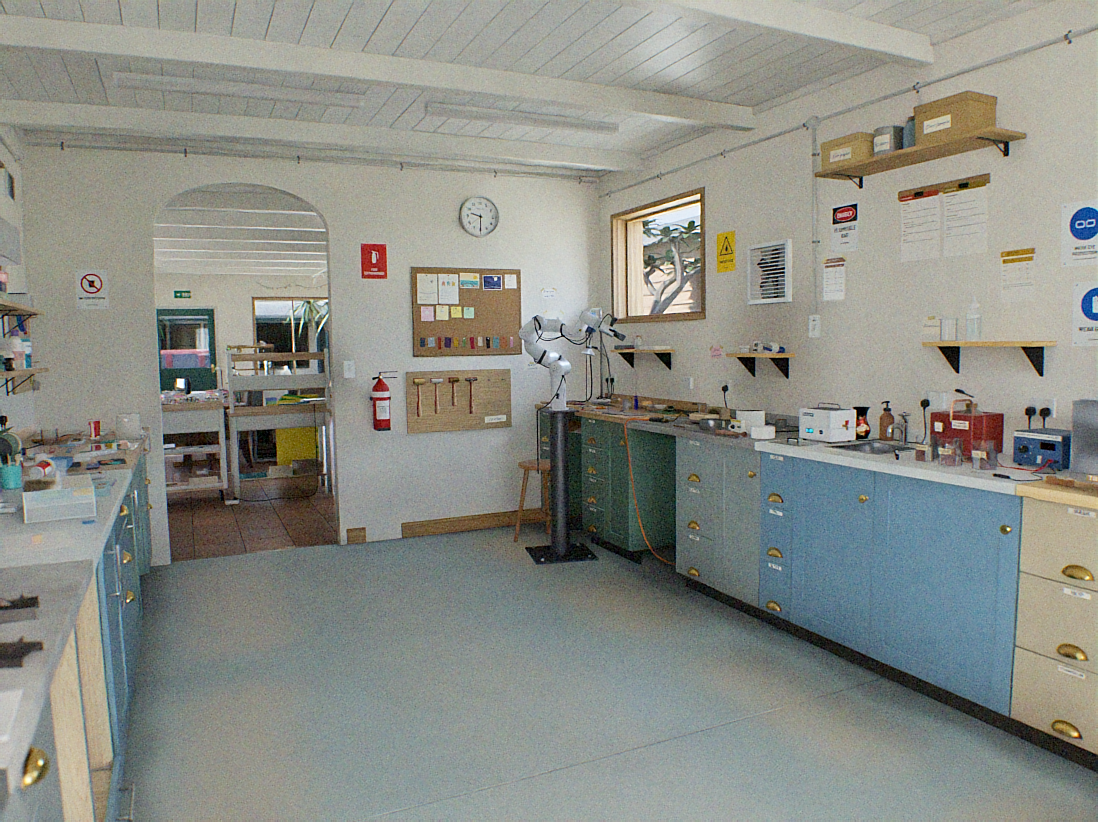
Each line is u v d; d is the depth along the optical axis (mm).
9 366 3396
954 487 2731
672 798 2332
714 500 4017
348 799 2348
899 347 3615
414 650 3534
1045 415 2937
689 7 2792
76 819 1766
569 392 6119
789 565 3528
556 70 3777
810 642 3520
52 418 4642
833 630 3295
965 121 3011
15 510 2288
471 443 5805
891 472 2939
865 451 3550
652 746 2647
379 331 5460
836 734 2688
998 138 3000
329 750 2644
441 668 3331
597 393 6225
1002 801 2238
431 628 3811
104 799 2077
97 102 4024
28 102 3926
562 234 6003
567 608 4074
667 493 4912
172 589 4450
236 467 7024
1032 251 2996
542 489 5949
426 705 2984
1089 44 2735
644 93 4105
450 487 5758
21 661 1145
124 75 3600
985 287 3195
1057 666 2403
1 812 818
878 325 3720
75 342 4668
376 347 5459
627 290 5995
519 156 5109
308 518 6301
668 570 4720
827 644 3423
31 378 4317
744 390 4651
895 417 3656
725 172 4701
